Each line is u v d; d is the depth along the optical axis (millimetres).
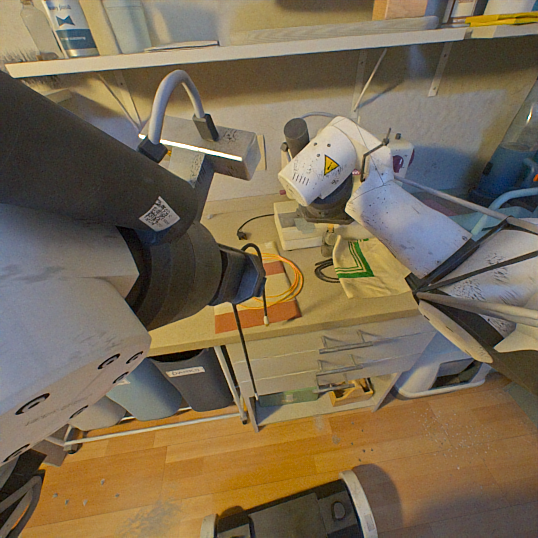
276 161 858
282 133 801
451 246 260
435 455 1080
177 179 126
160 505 1013
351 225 706
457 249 258
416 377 1045
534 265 209
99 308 78
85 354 66
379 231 306
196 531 953
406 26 525
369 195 302
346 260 679
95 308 77
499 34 491
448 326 227
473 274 231
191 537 942
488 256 233
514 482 1002
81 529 976
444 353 985
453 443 1107
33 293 68
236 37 534
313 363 732
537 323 161
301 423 1199
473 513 945
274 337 610
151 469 1102
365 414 1211
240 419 1170
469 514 944
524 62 759
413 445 1110
